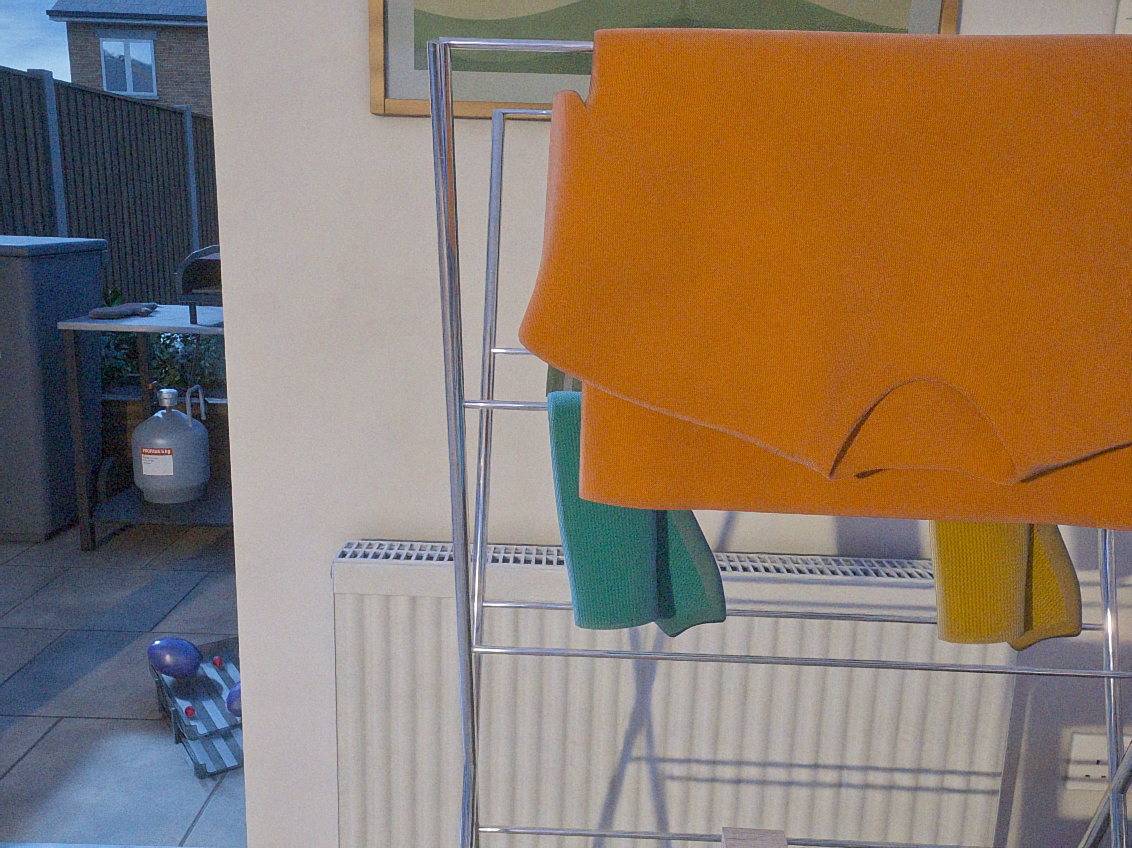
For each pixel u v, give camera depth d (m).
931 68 0.546
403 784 1.284
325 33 1.175
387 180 1.212
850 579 1.210
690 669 1.239
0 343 3.140
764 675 1.238
